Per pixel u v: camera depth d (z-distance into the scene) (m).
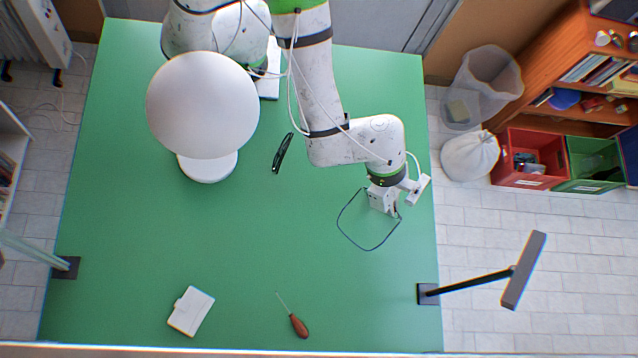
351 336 1.232
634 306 2.257
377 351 1.230
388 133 1.025
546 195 2.391
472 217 2.273
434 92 2.493
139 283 1.188
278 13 0.899
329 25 0.937
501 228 2.280
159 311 1.173
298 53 0.937
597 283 2.266
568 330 2.155
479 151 2.101
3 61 2.140
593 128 2.505
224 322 1.190
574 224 2.359
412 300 1.294
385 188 1.187
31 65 2.157
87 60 2.214
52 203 1.958
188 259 1.229
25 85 2.118
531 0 1.889
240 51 1.256
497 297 2.152
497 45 2.178
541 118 2.481
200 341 1.165
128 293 1.175
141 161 1.300
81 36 2.195
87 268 1.178
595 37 1.732
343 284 1.277
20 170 1.982
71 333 1.120
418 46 2.251
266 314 1.215
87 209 1.229
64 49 2.023
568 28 1.839
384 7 2.033
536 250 0.881
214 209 1.288
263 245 1.277
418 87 1.548
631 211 2.449
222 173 1.305
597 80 1.939
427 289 1.300
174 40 1.056
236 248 1.261
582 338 2.153
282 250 1.281
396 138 1.030
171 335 1.158
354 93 1.496
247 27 1.210
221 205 1.295
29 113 2.076
